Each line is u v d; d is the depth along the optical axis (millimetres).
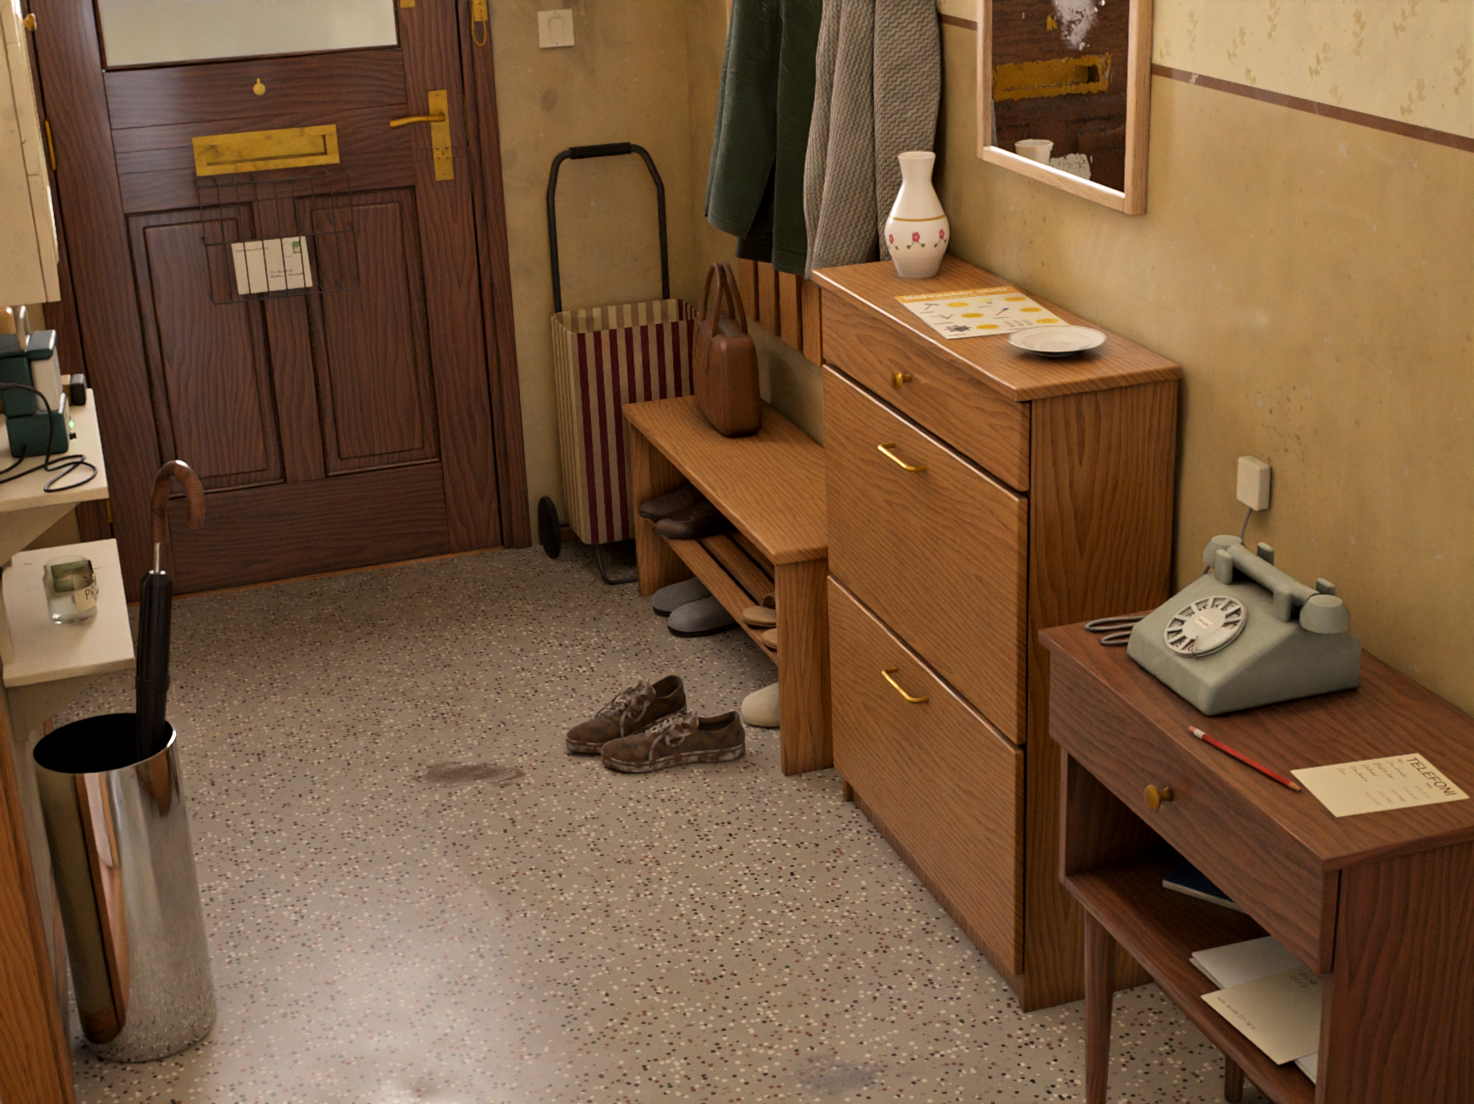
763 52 3877
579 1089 2932
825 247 3510
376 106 4538
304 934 3353
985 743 2997
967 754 3070
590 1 4608
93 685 4315
